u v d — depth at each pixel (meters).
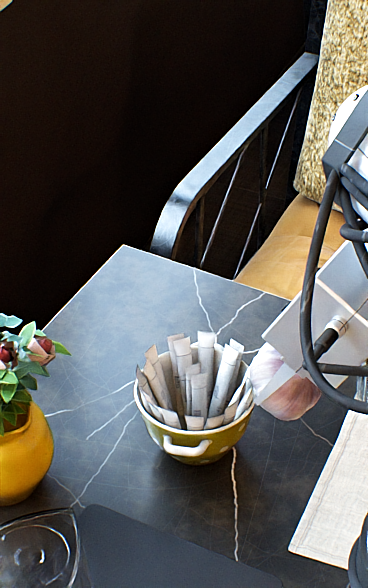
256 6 2.687
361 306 0.682
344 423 1.152
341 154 0.603
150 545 1.040
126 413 1.168
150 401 1.062
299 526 1.056
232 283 1.318
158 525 1.061
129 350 1.237
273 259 1.748
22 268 1.979
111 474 1.108
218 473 1.107
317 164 1.790
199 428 1.045
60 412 1.170
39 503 1.082
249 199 2.682
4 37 1.721
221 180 2.741
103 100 2.089
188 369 1.077
